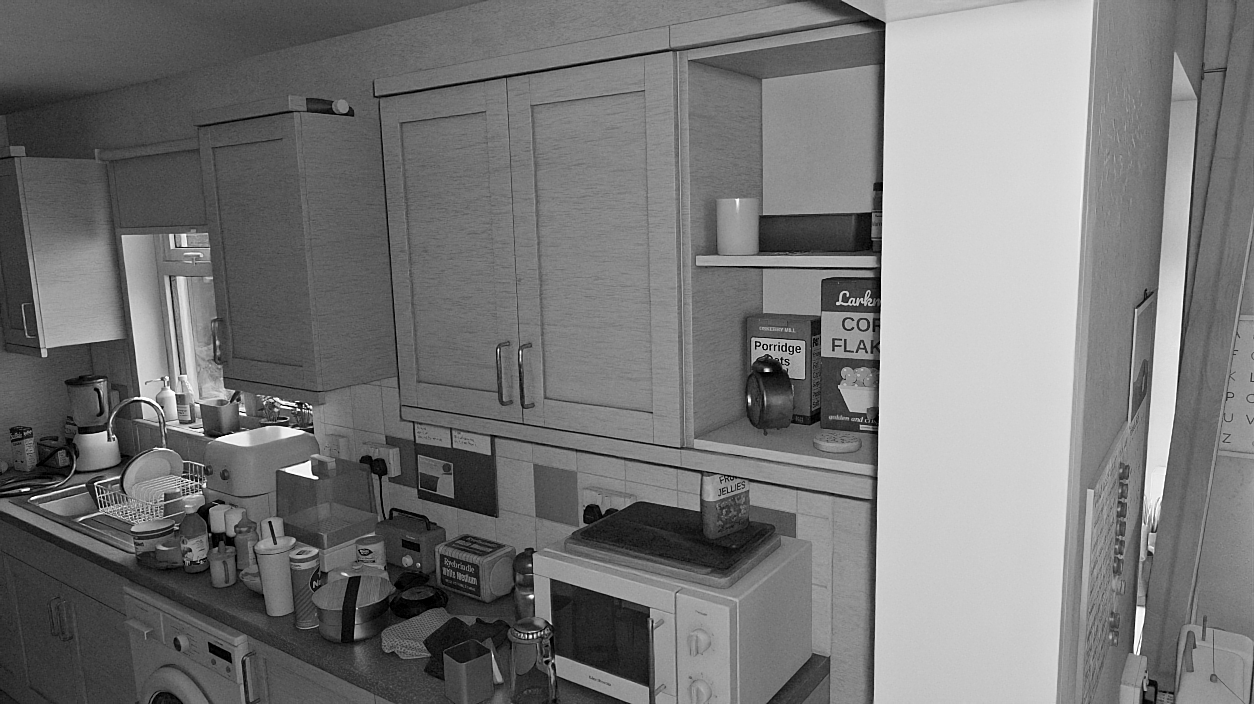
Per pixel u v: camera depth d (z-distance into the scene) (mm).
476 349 1887
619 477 2095
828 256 1409
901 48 828
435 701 1695
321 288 2231
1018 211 788
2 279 3389
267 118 2204
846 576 1784
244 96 2795
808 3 1322
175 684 2264
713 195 1597
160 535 2467
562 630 1732
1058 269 775
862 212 1508
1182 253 2554
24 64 2766
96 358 3701
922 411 866
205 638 2197
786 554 1696
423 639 1911
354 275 2312
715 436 1612
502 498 2347
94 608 2656
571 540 1748
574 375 1733
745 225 1528
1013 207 790
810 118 1677
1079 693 1072
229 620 2110
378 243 2369
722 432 1640
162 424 3224
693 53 1483
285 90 2663
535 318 1762
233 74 2814
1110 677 1456
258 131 2235
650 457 1640
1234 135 1550
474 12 2162
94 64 2797
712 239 1605
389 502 2645
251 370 2419
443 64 2251
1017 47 769
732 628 1494
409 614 2045
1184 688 1469
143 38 2441
